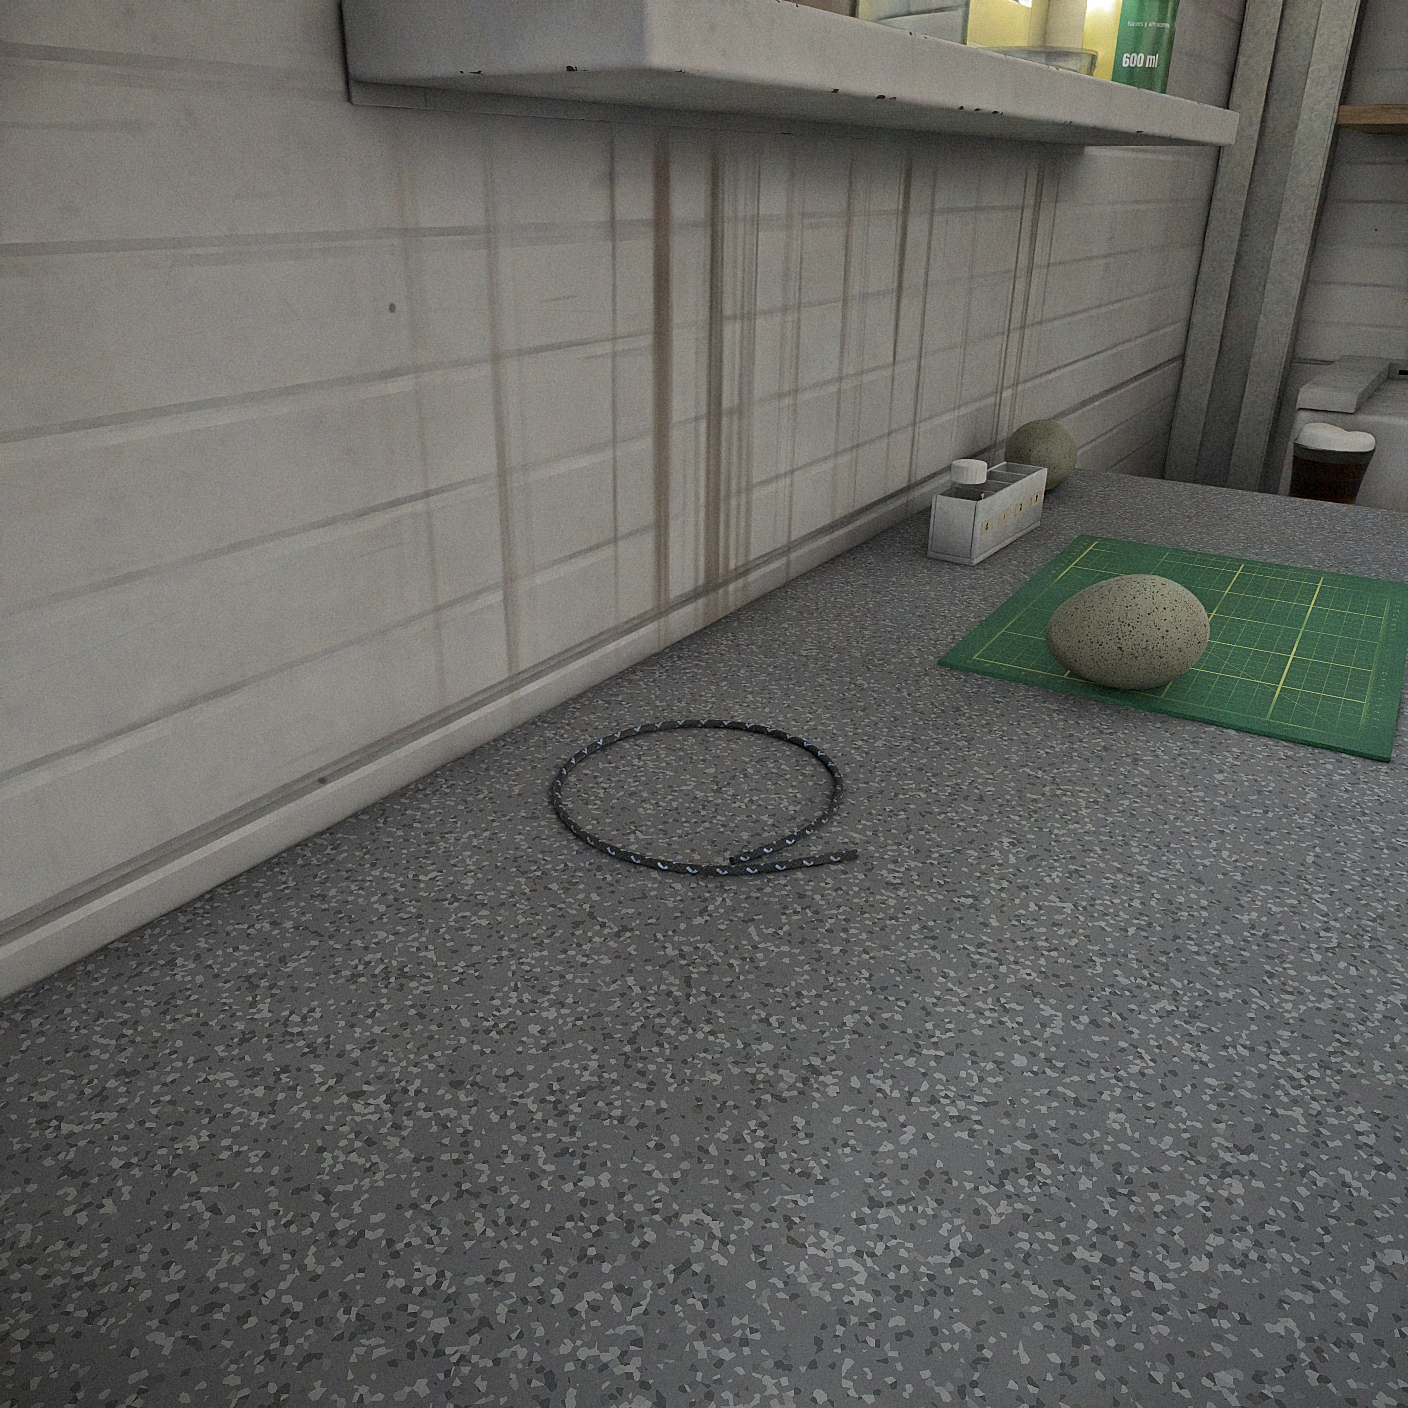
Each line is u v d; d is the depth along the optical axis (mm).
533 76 374
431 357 470
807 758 543
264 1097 341
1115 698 604
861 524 859
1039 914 430
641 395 595
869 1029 371
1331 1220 305
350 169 418
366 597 471
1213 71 1416
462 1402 257
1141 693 610
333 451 440
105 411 363
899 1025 373
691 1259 292
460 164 460
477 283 482
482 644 537
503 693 563
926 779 526
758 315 674
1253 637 687
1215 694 610
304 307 415
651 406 605
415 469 477
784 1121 335
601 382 565
